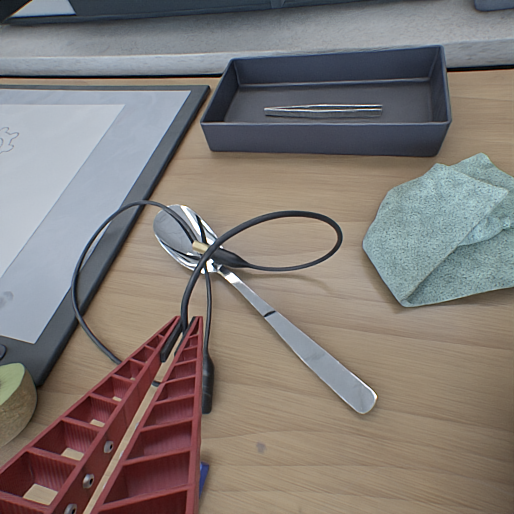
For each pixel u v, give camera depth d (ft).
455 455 0.532
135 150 1.090
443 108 0.858
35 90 1.451
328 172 0.926
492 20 1.203
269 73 1.167
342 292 0.719
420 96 1.027
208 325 0.702
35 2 1.795
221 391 0.646
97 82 1.462
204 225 0.834
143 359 0.407
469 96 1.003
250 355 0.676
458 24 1.229
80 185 1.036
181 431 0.281
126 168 1.045
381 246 0.683
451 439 0.544
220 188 0.962
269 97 1.163
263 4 1.507
